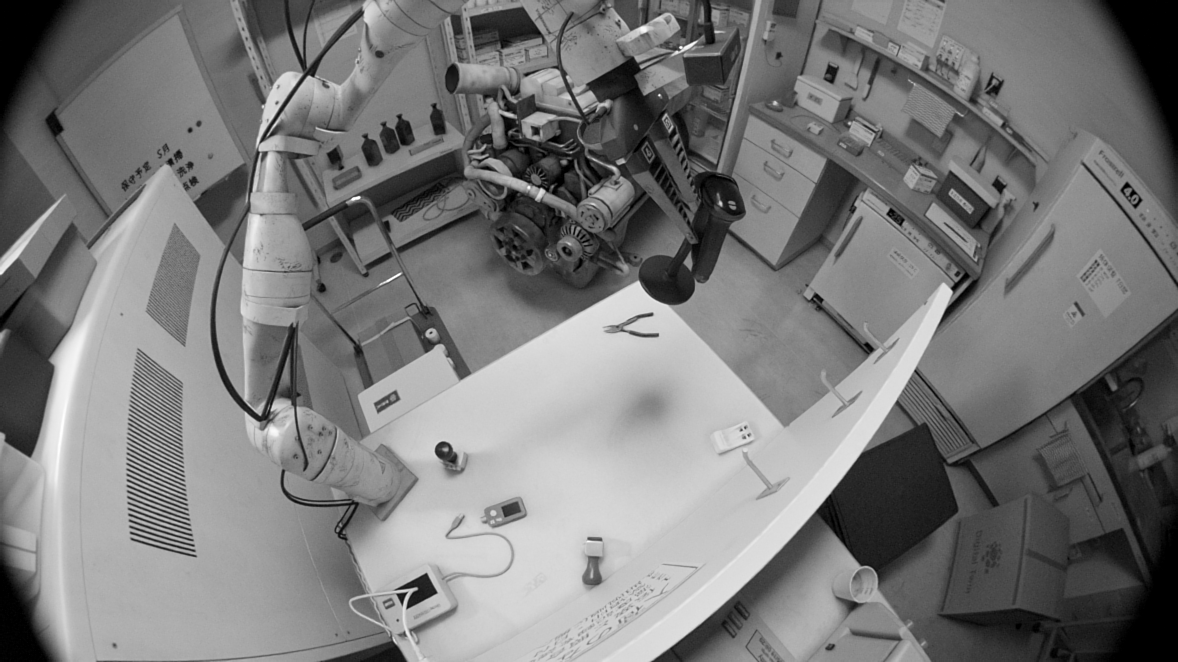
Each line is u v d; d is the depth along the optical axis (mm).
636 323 865
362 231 2063
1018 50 506
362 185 1640
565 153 1184
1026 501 744
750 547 192
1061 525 597
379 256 2008
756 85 1487
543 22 259
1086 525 495
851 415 269
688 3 1455
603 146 311
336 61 1390
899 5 892
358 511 625
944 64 901
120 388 294
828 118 1459
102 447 214
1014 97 663
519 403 759
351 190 1623
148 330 412
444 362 1260
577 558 594
